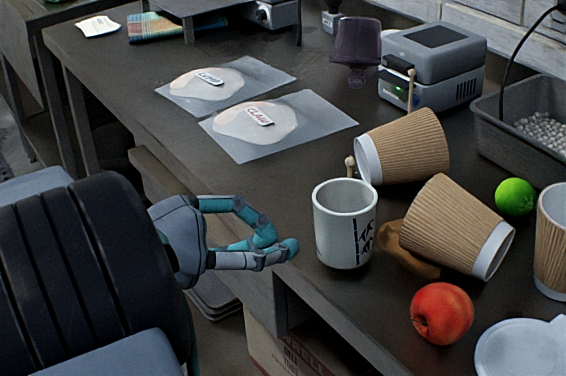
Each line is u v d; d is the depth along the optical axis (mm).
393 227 830
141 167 1084
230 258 627
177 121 1096
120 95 1197
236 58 1311
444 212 711
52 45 1511
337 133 1036
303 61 1281
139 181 2227
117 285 249
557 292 689
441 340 631
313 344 1244
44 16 1669
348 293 734
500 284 729
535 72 1082
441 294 634
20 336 232
